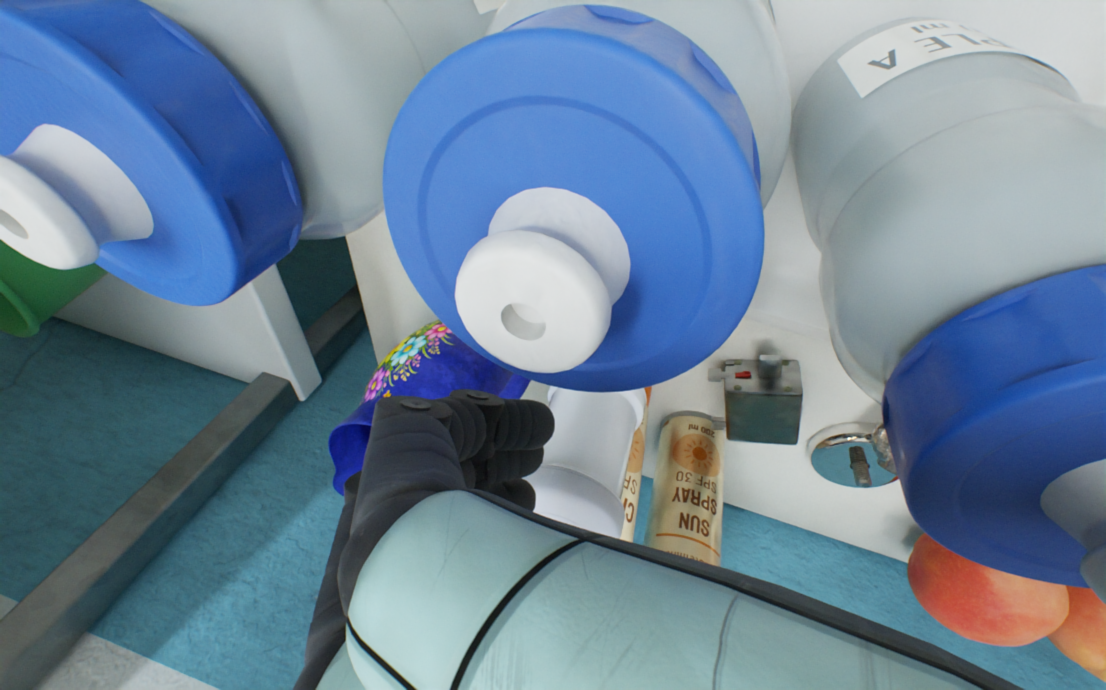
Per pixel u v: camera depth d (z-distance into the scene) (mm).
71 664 286
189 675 290
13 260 264
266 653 302
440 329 305
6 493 351
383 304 365
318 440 415
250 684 291
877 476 314
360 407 269
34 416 397
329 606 60
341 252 611
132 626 304
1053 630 284
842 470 320
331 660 50
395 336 388
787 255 239
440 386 271
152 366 448
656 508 298
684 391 333
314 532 359
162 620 308
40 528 337
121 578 304
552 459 200
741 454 361
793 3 173
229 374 438
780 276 243
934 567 310
